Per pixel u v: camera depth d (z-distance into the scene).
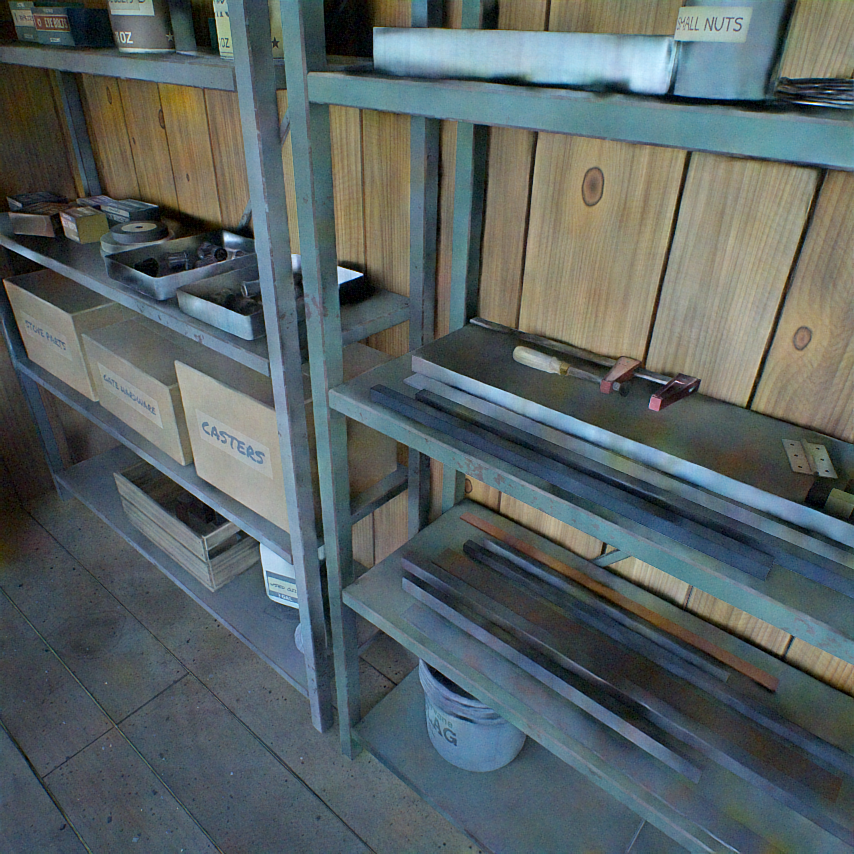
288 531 1.261
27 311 1.728
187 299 1.128
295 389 1.021
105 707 1.514
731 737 0.917
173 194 1.692
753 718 0.944
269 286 0.926
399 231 1.236
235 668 1.615
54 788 1.353
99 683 1.569
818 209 0.785
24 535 2.008
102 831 1.284
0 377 1.952
